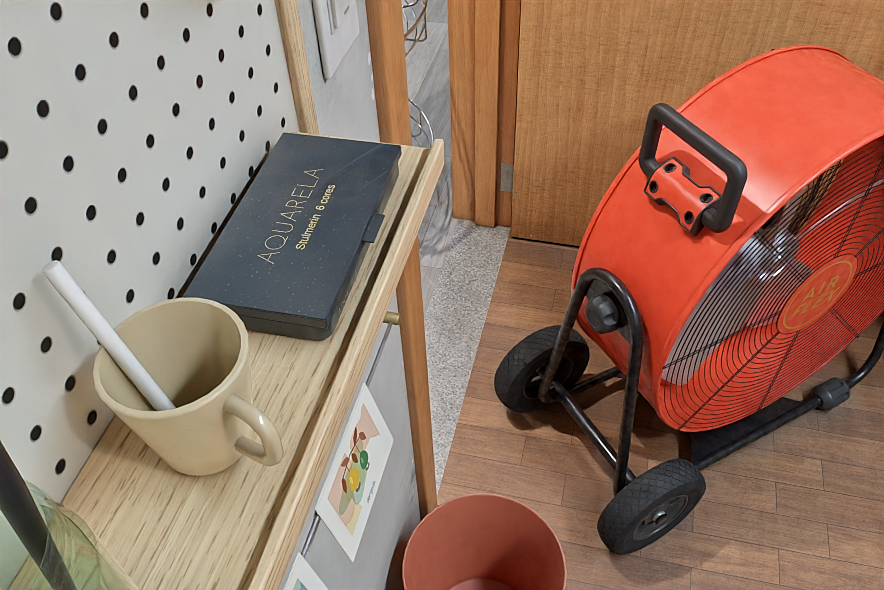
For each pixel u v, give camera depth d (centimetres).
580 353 155.2
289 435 34.4
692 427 137.0
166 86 35.5
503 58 167.9
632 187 116.4
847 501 147.1
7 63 26.0
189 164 38.6
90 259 32.1
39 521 21.5
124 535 31.3
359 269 40.9
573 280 130.0
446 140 229.1
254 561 30.5
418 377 107.4
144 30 33.2
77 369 32.3
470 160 190.4
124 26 31.8
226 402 29.1
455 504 119.0
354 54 66.5
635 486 128.8
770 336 158.4
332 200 42.2
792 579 137.2
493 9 158.9
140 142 34.2
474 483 152.2
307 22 55.8
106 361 30.1
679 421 138.7
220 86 40.3
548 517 146.8
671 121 104.0
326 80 61.2
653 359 117.1
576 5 150.8
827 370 168.3
